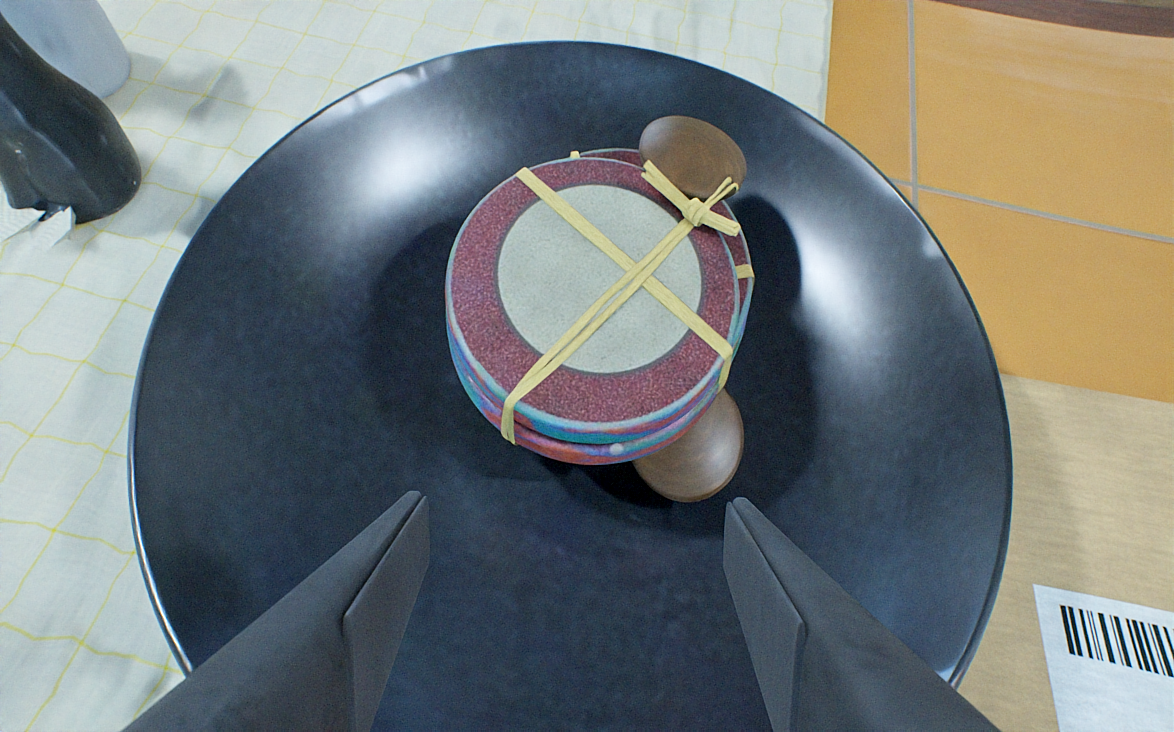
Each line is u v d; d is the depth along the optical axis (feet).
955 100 1.356
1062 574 0.893
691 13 1.441
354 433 0.899
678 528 0.876
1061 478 0.959
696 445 0.849
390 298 0.997
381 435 0.907
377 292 0.994
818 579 0.362
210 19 1.345
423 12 1.393
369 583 0.354
